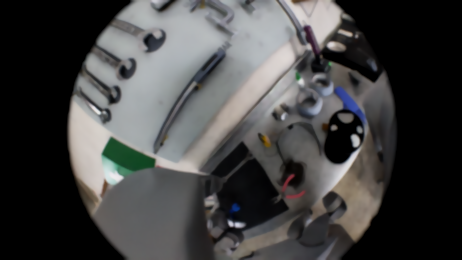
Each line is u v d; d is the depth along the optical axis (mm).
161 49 201
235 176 469
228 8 155
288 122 401
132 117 274
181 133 405
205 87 339
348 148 126
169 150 426
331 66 298
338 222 345
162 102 305
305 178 271
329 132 174
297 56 400
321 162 253
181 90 312
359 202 263
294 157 330
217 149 544
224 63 310
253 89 446
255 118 513
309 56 387
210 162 580
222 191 477
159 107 310
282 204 279
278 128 425
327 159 241
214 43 255
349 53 189
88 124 142
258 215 309
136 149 379
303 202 237
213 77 328
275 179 344
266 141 393
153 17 105
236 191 427
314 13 187
